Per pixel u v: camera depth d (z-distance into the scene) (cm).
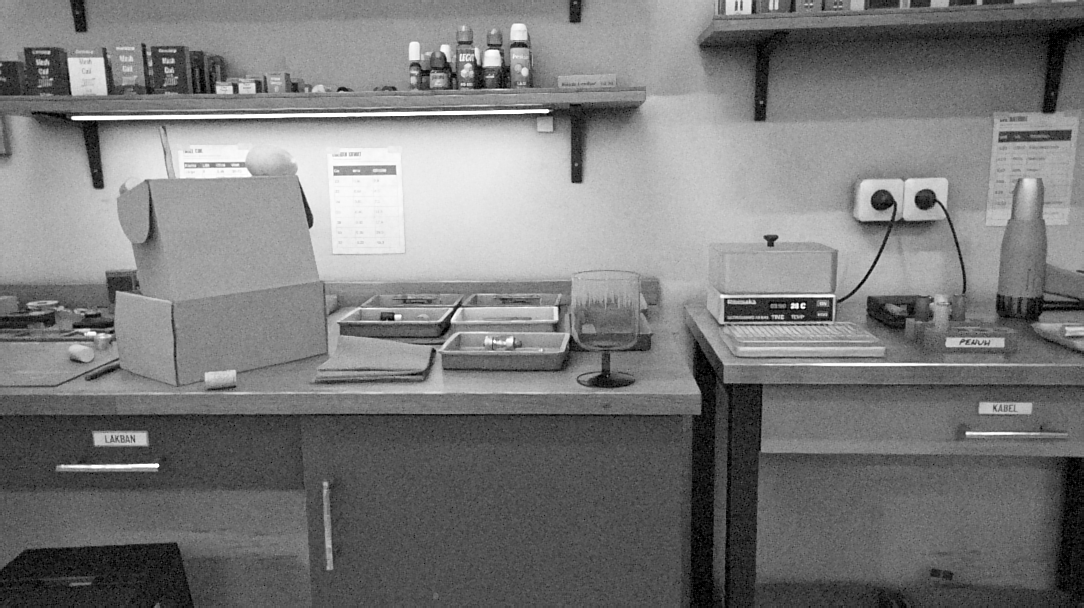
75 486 117.3
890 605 157.1
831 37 153.2
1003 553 175.0
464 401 108.6
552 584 113.5
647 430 109.1
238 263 119.7
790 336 128.4
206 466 115.7
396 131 167.8
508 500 111.8
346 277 173.4
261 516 183.5
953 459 172.3
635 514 111.1
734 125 163.7
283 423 114.0
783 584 163.8
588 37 162.6
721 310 144.7
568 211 168.4
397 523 113.3
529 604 114.1
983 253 165.1
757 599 164.4
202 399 110.7
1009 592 161.4
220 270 117.5
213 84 162.1
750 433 125.6
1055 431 119.5
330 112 153.3
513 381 113.1
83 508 185.6
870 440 124.9
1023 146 161.2
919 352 125.8
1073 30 150.5
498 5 162.6
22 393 112.1
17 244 176.4
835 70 160.9
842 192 164.7
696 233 167.7
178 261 113.4
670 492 110.3
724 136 164.2
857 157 163.4
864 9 148.5
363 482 112.6
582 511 111.5
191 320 114.2
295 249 126.8
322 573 115.2
